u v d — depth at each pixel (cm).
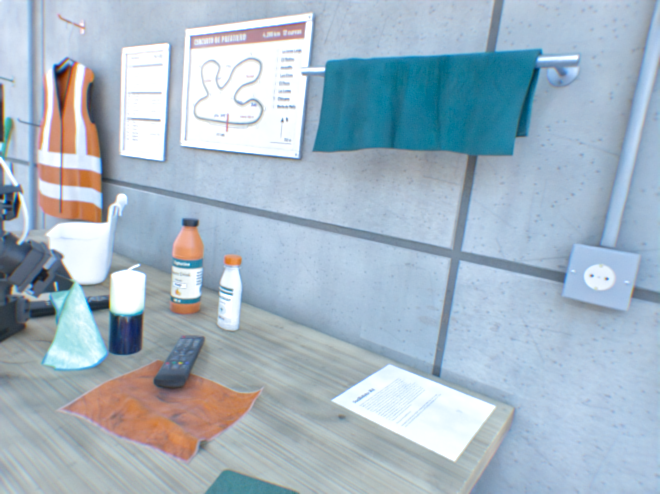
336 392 75.3
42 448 54.1
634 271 62.4
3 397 63.5
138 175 141.6
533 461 76.5
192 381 73.4
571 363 71.8
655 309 64.8
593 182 68.1
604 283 64.6
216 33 114.2
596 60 66.7
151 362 78.3
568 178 70.0
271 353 87.5
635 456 67.6
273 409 68.0
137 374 73.7
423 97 74.7
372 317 93.6
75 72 148.8
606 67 66.0
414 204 85.9
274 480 53.1
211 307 109.6
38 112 180.9
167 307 106.2
